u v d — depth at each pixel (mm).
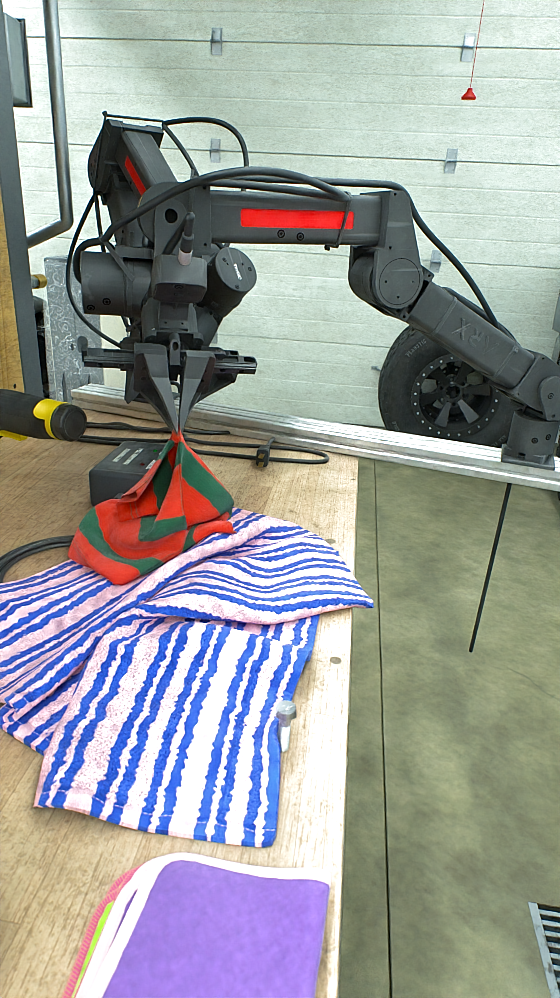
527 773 1501
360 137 3445
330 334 3906
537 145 3338
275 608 503
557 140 3316
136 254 603
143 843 329
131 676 417
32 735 388
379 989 1056
